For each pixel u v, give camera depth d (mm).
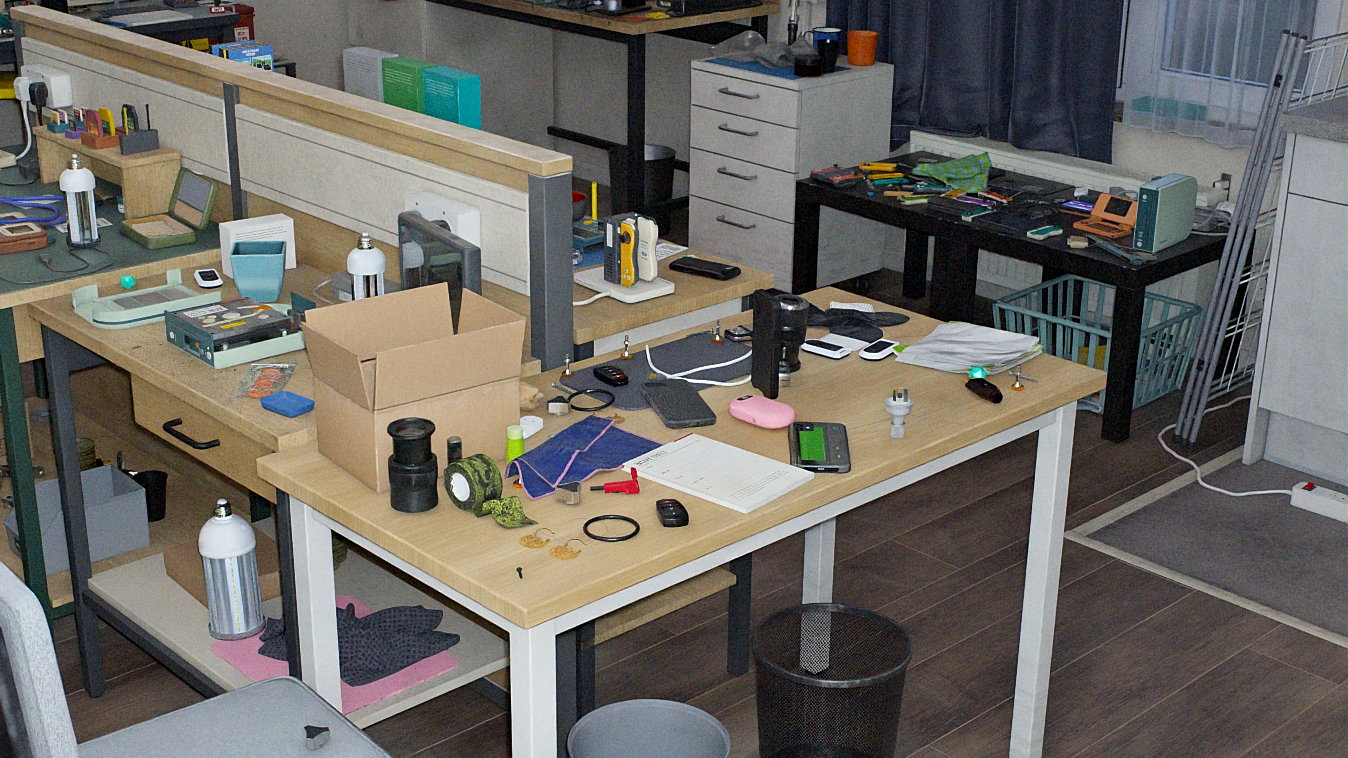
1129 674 3370
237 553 2915
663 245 3235
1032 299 5362
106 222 3400
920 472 2564
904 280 5460
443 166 2866
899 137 5452
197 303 2940
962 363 2766
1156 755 3112
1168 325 4564
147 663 3364
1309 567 3797
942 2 5220
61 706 1752
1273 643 3488
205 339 2697
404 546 2188
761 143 5184
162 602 3089
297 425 2503
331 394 2367
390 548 2214
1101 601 3643
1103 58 4936
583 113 6700
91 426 3999
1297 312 4111
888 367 2778
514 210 2736
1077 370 2776
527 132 6688
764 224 5254
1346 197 3958
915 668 3382
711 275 3053
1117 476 4232
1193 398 4343
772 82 5094
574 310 2892
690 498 2315
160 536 3484
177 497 3653
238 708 2338
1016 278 5222
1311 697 3301
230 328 2722
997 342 2850
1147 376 4613
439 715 3206
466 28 6366
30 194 3590
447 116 2971
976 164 5100
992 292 5466
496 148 2736
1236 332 4300
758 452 2459
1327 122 3906
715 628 3517
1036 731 2983
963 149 5246
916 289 5441
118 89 3603
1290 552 3863
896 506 4059
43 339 3009
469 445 2383
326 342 2311
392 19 6349
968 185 4945
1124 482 4200
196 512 3588
